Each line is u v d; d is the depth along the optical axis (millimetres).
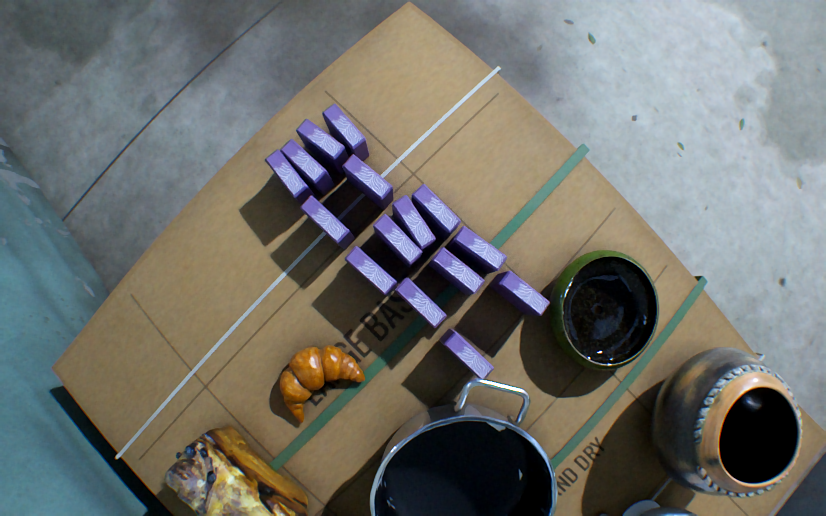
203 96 1266
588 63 1319
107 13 1291
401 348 674
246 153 700
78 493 607
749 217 1288
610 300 678
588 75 1314
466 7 1325
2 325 726
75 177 1226
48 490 574
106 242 1208
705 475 507
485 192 706
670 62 1336
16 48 1267
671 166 1293
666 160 1295
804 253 1283
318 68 1286
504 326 685
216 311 672
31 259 941
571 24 1334
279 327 673
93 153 1236
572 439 667
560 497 658
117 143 1242
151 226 1219
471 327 683
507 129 718
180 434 648
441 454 658
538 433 669
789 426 539
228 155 1249
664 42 1344
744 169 1305
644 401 679
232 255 682
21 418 623
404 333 677
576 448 668
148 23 1290
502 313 687
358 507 647
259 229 688
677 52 1342
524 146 716
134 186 1230
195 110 1261
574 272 631
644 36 1342
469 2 1328
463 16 1321
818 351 1248
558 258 699
